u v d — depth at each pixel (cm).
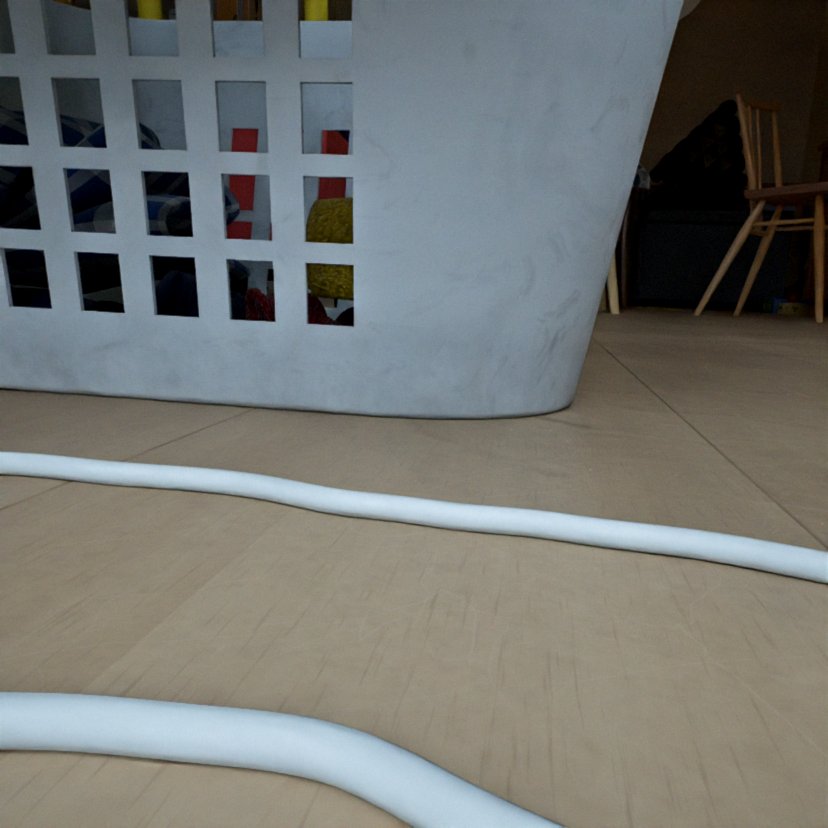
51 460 21.1
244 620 13.1
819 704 11.3
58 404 33.1
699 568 16.6
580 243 32.8
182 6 29.5
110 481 20.7
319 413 33.9
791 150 532.0
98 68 30.7
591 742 10.0
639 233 481.8
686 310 395.1
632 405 41.1
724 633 13.5
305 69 29.4
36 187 32.7
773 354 86.9
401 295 31.5
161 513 18.7
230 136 56.9
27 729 9.1
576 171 31.0
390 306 31.7
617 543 17.3
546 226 31.4
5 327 35.0
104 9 30.0
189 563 15.5
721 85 532.9
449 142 29.4
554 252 32.1
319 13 72.4
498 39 28.2
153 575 14.8
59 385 35.5
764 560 16.4
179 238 32.4
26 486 20.5
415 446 27.9
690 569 16.6
